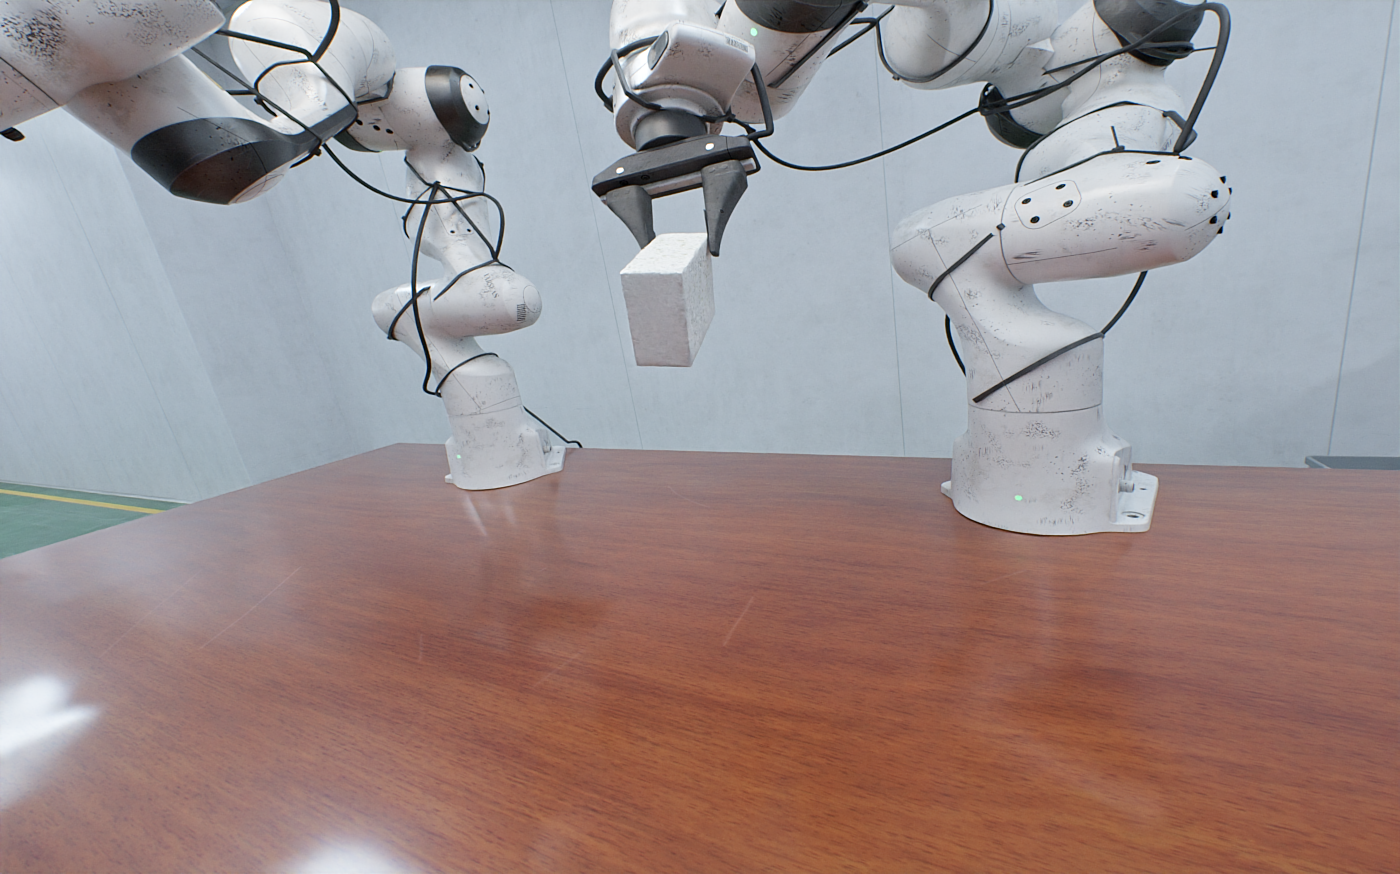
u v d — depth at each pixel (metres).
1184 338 1.700
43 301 3.456
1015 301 0.517
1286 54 1.434
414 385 3.191
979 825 0.252
